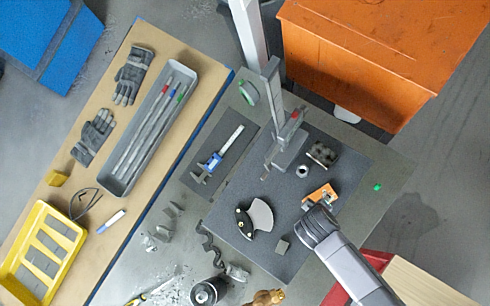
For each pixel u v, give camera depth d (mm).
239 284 821
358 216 761
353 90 892
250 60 913
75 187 984
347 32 741
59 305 973
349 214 766
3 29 1589
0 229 2105
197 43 1838
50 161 2040
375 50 724
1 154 2140
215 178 851
